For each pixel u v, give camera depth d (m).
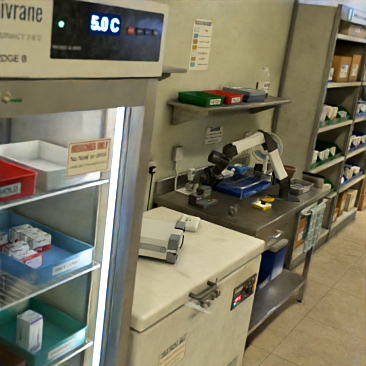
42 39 1.130
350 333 3.608
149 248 2.225
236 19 3.315
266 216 2.945
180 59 2.906
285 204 3.205
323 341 3.466
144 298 1.926
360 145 5.469
